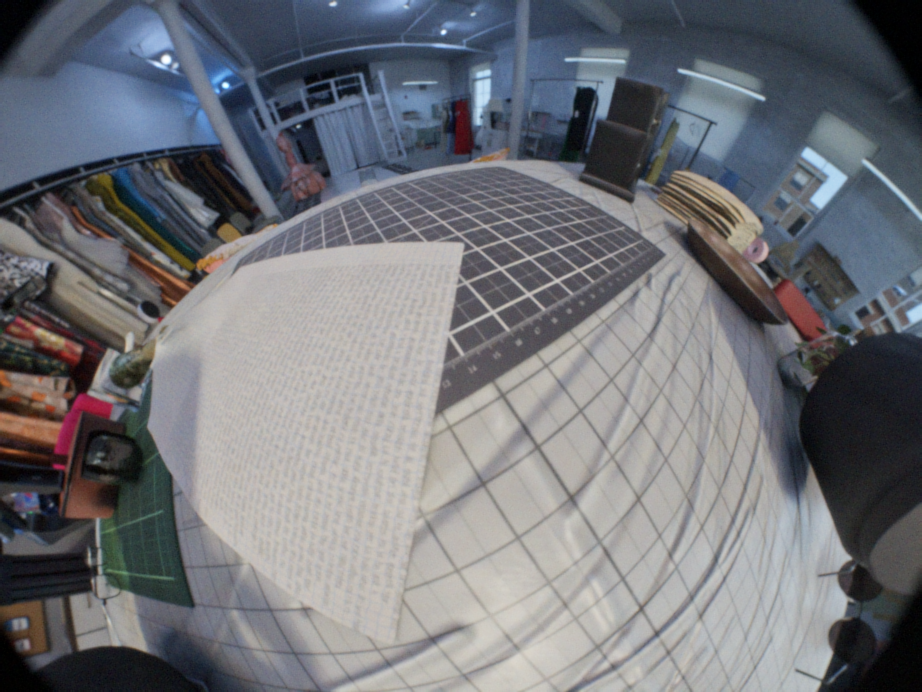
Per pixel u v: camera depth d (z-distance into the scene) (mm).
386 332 91
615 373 76
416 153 5249
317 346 89
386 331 91
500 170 241
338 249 136
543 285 102
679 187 176
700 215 167
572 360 81
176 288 942
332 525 50
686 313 91
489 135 2830
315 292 111
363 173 4076
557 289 100
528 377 79
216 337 101
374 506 55
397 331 91
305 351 88
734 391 56
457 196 176
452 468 63
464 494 58
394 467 62
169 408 69
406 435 67
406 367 81
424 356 83
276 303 111
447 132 3434
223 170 1723
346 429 68
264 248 170
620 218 165
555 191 191
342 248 136
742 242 128
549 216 149
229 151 935
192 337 97
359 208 182
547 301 96
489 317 92
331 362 84
